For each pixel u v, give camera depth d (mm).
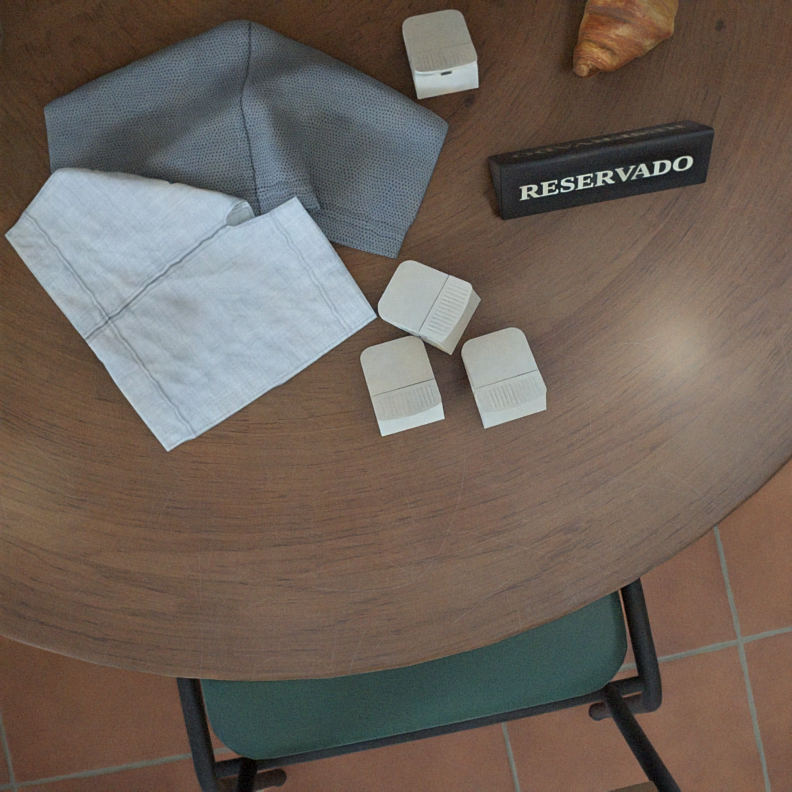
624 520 784
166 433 789
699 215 808
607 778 1491
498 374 775
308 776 1493
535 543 783
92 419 793
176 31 824
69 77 821
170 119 811
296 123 803
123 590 780
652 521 784
